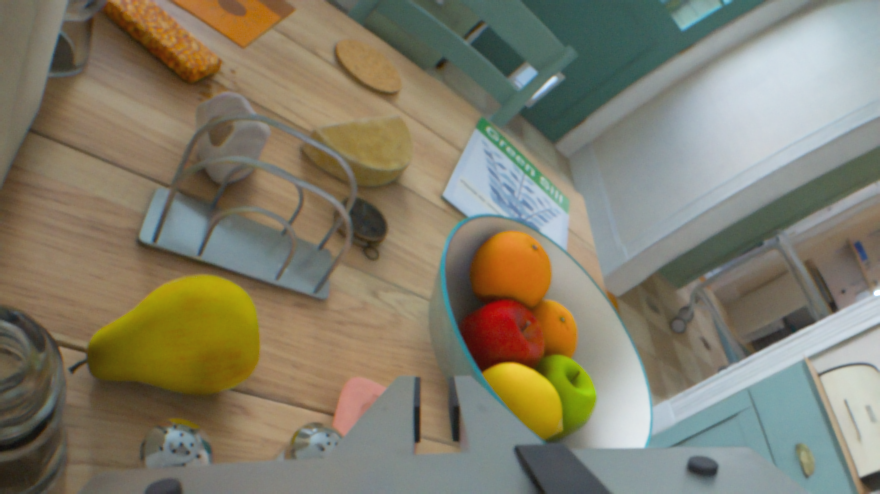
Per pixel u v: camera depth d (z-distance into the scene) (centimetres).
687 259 334.9
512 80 225.0
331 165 33.6
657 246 240.8
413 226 42.8
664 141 251.0
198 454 15.1
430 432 37.5
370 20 130.8
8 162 9.2
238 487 5.9
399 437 11.4
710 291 461.9
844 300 536.7
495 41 199.7
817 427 144.5
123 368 16.0
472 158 55.1
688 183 237.2
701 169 234.7
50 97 12.1
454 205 49.1
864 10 201.7
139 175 18.5
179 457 14.2
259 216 27.3
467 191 51.9
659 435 170.0
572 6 194.9
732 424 158.4
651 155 253.8
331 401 30.1
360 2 47.7
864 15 201.4
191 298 17.2
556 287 51.8
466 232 37.6
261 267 26.6
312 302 30.5
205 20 22.4
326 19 36.6
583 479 7.7
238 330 19.6
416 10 54.6
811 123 207.8
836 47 206.9
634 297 291.3
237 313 19.4
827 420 145.3
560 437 46.4
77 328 14.9
